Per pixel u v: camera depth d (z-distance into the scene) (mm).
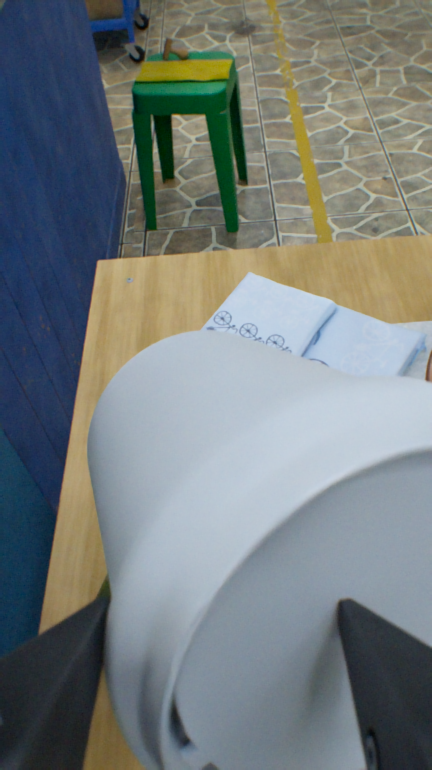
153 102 1728
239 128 2056
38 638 110
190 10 3330
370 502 125
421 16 3039
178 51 1817
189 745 130
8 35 1115
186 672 121
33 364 1126
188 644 101
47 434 1179
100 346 614
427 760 74
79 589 453
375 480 124
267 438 114
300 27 3067
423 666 98
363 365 552
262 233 2006
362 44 2882
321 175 2199
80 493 506
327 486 102
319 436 113
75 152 1547
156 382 181
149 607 112
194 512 112
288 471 108
